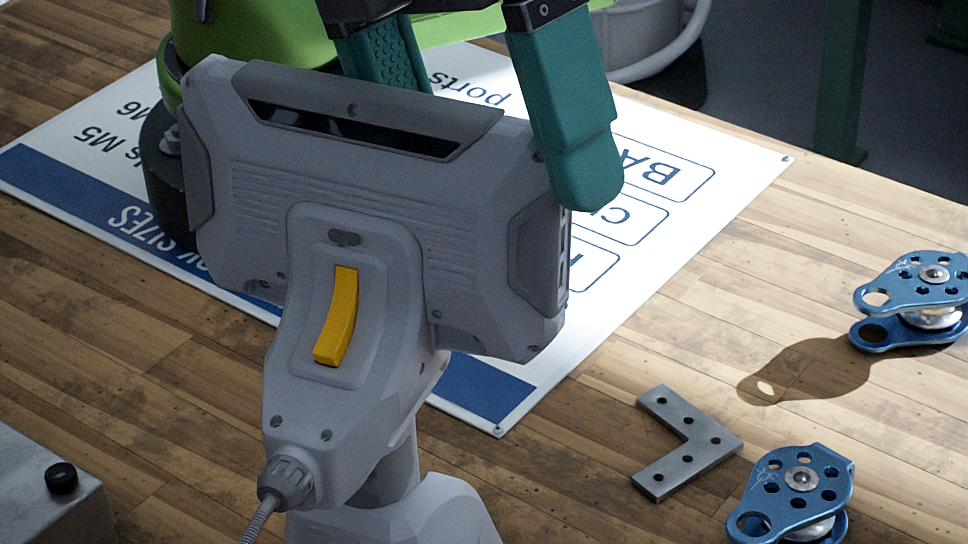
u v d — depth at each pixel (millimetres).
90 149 1077
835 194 1013
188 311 944
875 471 825
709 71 2774
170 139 981
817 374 884
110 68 1163
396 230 634
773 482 777
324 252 648
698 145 1057
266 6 903
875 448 838
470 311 643
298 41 921
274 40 914
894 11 2913
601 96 590
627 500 815
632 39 2617
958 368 884
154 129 1007
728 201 1007
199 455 850
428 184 620
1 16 1228
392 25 655
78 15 1225
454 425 862
